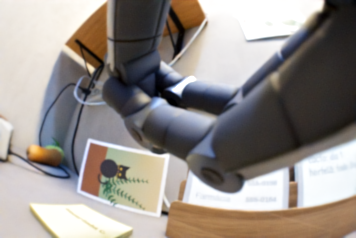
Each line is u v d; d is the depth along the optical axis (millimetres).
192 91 59
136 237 104
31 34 333
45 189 131
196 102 57
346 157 71
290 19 241
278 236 72
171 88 64
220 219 105
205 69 303
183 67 338
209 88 55
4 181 68
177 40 395
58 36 465
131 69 53
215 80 279
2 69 239
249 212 97
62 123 518
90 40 472
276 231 76
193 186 145
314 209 65
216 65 294
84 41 475
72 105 569
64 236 53
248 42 279
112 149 225
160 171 213
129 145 315
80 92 609
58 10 423
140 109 54
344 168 68
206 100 54
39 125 415
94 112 463
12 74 289
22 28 280
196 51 343
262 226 85
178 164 242
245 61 263
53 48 454
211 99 53
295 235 63
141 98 56
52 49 450
